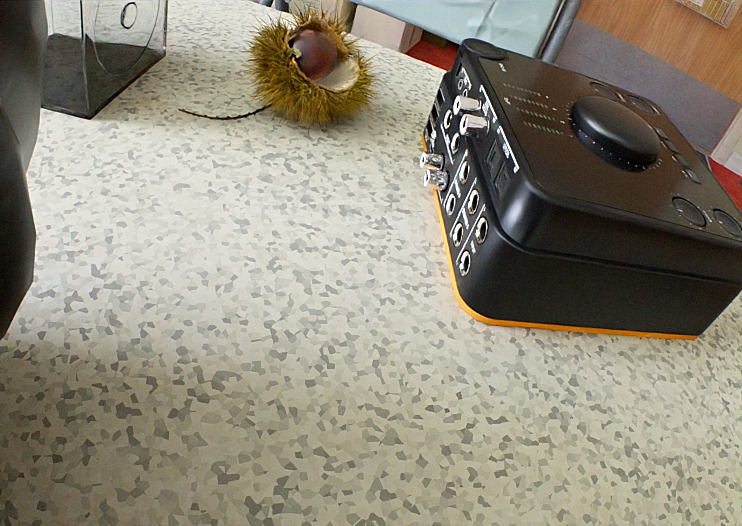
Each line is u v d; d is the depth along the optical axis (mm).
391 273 198
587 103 202
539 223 160
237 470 134
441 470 148
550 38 641
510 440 159
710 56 2036
